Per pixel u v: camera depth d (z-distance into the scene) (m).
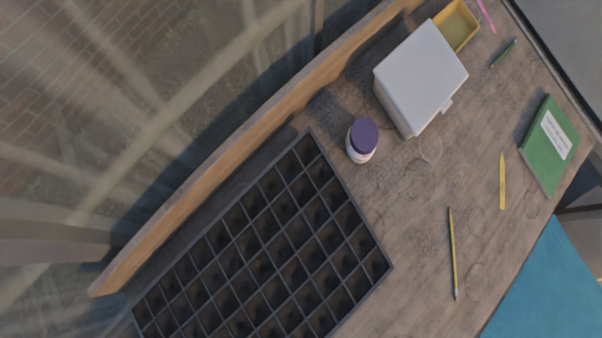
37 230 0.318
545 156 0.619
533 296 0.680
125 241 0.545
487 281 0.581
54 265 1.433
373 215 0.612
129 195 1.512
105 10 1.234
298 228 0.571
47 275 1.422
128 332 1.045
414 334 0.566
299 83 0.536
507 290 0.698
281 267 0.548
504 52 0.679
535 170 0.612
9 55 1.021
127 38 1.467
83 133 1.583
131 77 1.644
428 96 0.575
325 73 0.591
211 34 1.682
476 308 0.571
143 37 1.560
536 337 0.659
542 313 0.671
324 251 0.553
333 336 0.569
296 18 1.694
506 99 0.661
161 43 1.681
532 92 0.666
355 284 0.553
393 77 0.582
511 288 0.687
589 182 1.507
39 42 1.075
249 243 0.569
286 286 0.542
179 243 0.603
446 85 0.580
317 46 0.609
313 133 0.593
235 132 0.519
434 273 0.588
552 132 0.631
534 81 0.672
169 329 0.530
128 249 0.482
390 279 0.588
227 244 0.560
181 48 1.670
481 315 0.568
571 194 1.494
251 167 0.631
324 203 0.569
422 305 0.577
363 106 0.654
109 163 1.546
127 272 0.528
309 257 0.561
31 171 1.464
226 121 1.582
